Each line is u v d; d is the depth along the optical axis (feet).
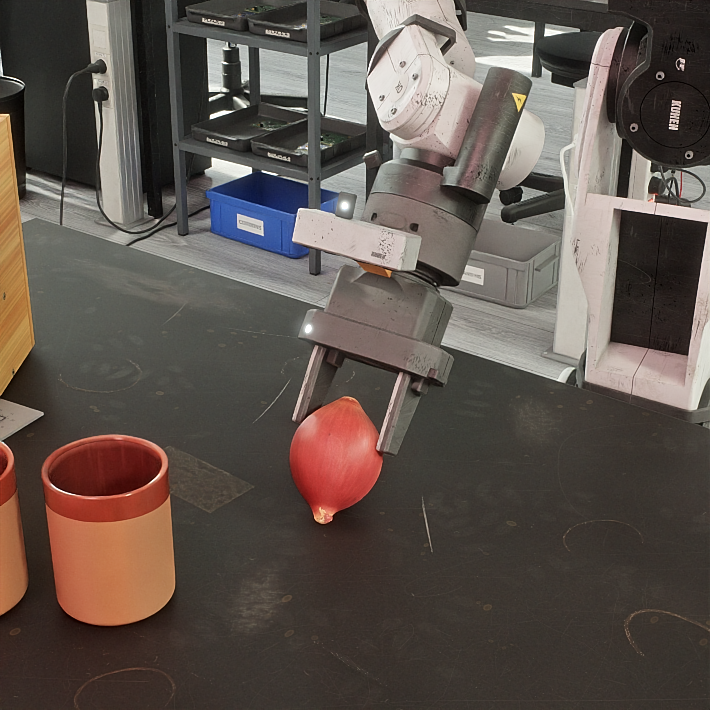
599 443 3.583
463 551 3.129
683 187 12.728
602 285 3.936
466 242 3.259
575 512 3.281
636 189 8.938
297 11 10.790
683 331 4.079
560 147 13.813
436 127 3.210
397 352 3.178
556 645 2.823
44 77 12.291
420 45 3.278
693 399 3.975
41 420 3.671
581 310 9.192
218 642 2.823
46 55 12.166
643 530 3.213
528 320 10.010
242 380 3.892
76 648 2.802
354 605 2.941
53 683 2.703
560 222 11.863
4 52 12.496
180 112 11.022
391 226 3.201
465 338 9.724
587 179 3.869
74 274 4.585
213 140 10.982
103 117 11.291
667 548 3.146
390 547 3.141
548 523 3.237
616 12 3.643
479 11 9.212
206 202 12.250
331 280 10.658
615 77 3.850
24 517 3.242
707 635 2.857
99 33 10.956
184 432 3.618
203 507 3.288
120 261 4.692
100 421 3.668
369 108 10.064
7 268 3.787
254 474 3.428
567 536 3.188
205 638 2.834
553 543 3.161
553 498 3.337
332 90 15.704
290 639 2.834
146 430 3.626
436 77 3.204
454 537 3.180
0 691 2.680
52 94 12.311
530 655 2.793
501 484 3.394
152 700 2.660
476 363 4.003
